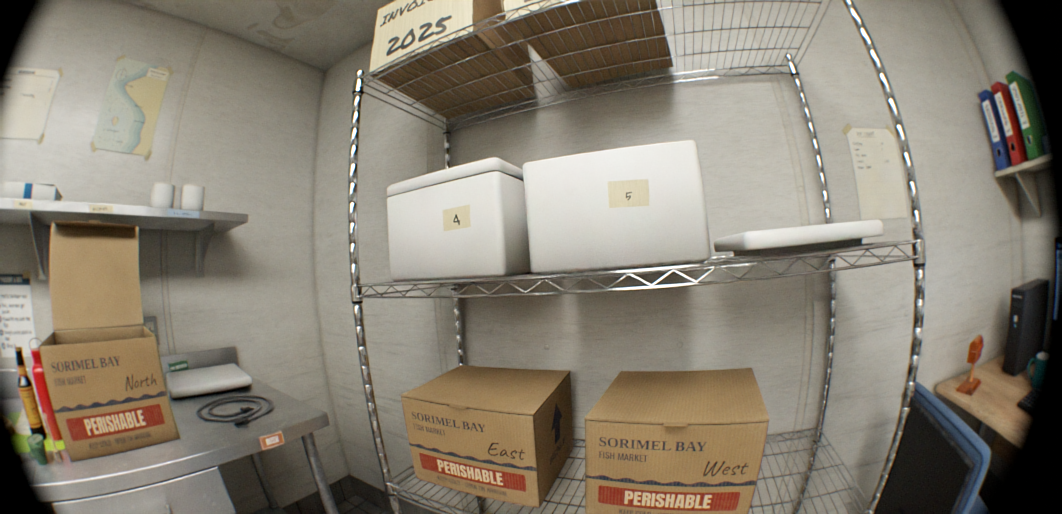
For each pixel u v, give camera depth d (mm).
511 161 1125
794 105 744
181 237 931
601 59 830
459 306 1169
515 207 764
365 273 1408
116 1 390
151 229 798
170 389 631
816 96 707
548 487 712
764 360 788
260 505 985
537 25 678
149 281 778
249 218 1252
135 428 342
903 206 574
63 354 203
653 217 576
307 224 1561
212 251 1069
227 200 1145
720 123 851
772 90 772
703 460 497
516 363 1109
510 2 651
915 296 300
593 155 617
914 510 187
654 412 592
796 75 701
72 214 371
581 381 1018
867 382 617
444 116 1141
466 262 735
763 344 793
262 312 1277
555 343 1055
